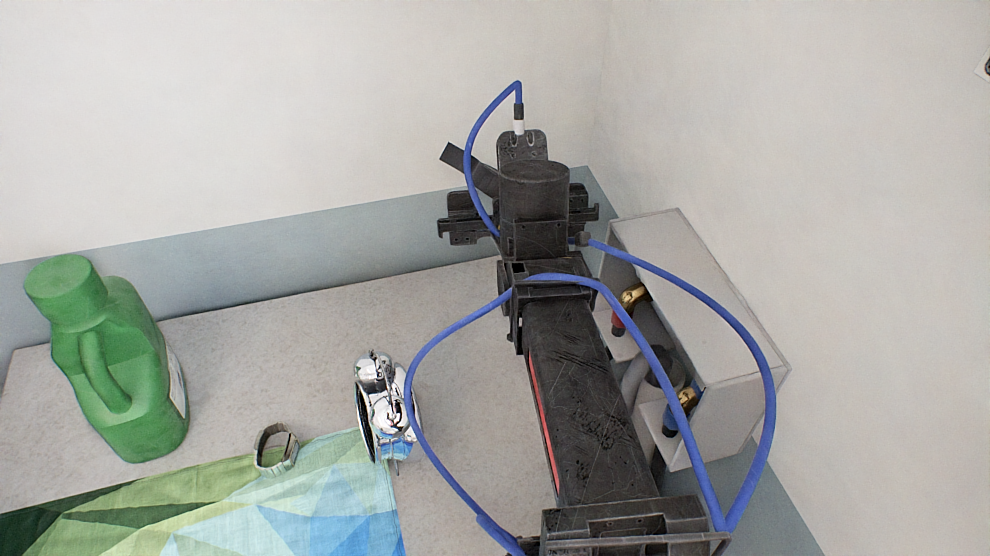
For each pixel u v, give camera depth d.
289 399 0.886
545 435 0.431
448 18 0.795
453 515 0.784
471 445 0.847
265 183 0.891
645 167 0.841
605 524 0.341
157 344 0.802
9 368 0.911
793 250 0.591
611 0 0.840
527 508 0.792
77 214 0.845
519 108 0.608
